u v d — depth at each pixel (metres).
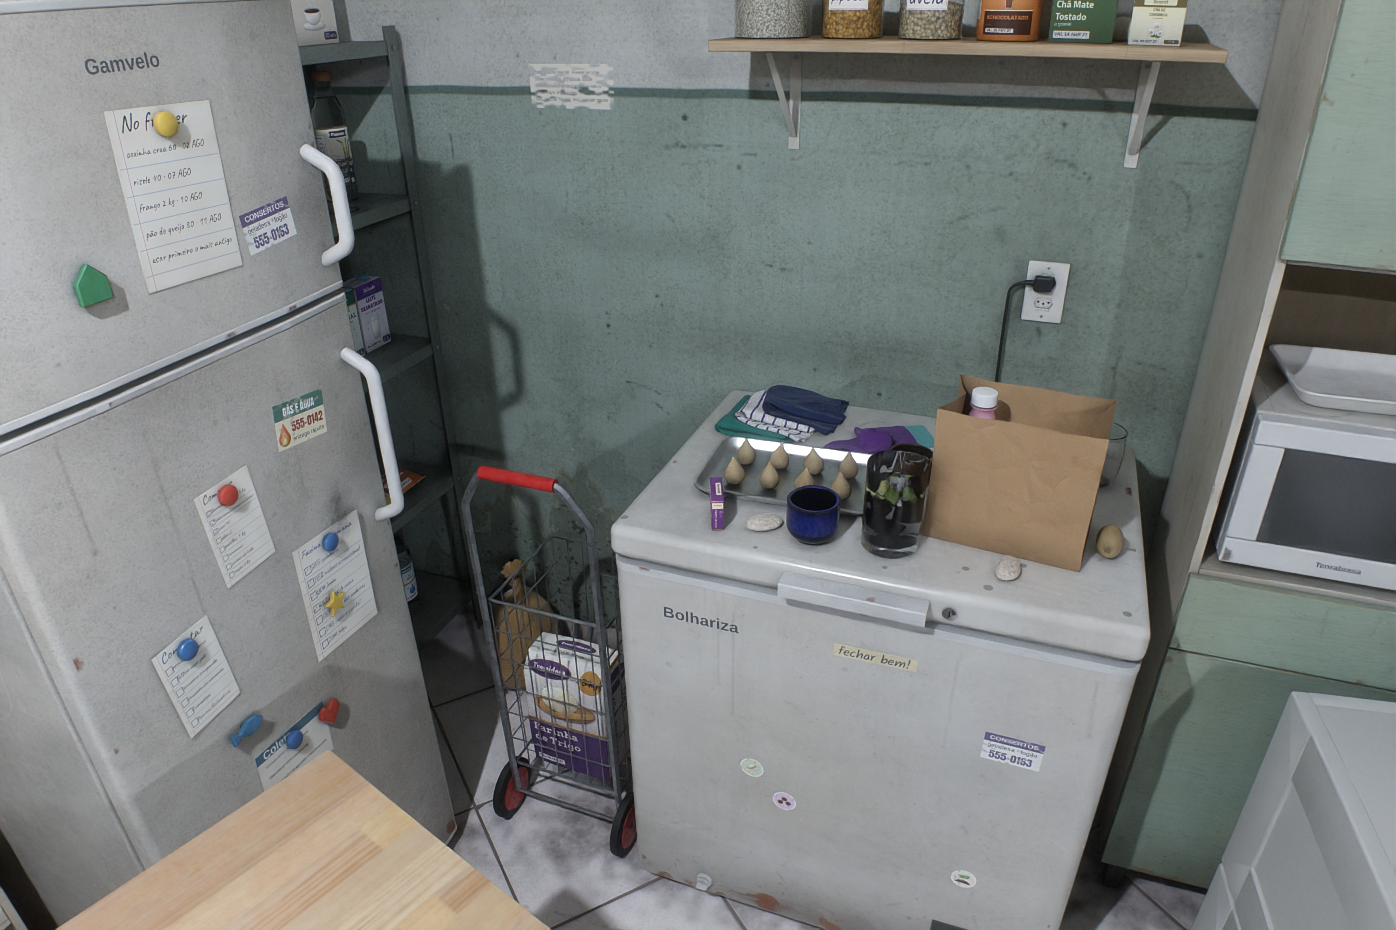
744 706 1.532
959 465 1.338
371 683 1.584
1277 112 1.301
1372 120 1.072
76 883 1.384
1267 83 1.394
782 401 1.786
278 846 0.876
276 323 1.262
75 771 1.169
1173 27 1.300
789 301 1.913
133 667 1.124
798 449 1.657
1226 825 1.613
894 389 1.914
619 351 2.127
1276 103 1.315
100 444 1.031
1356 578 1.350
